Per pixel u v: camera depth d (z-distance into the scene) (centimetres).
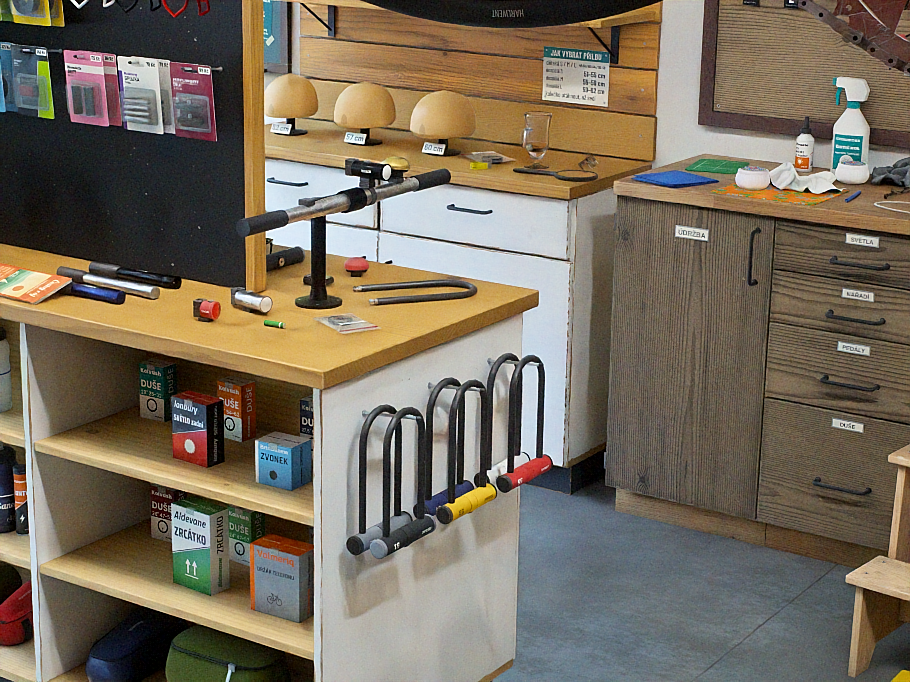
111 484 372.1
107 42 361.4
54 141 375.4
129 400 372.5
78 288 348.1
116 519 375.1
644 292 465.1
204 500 374.3
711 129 499.1
